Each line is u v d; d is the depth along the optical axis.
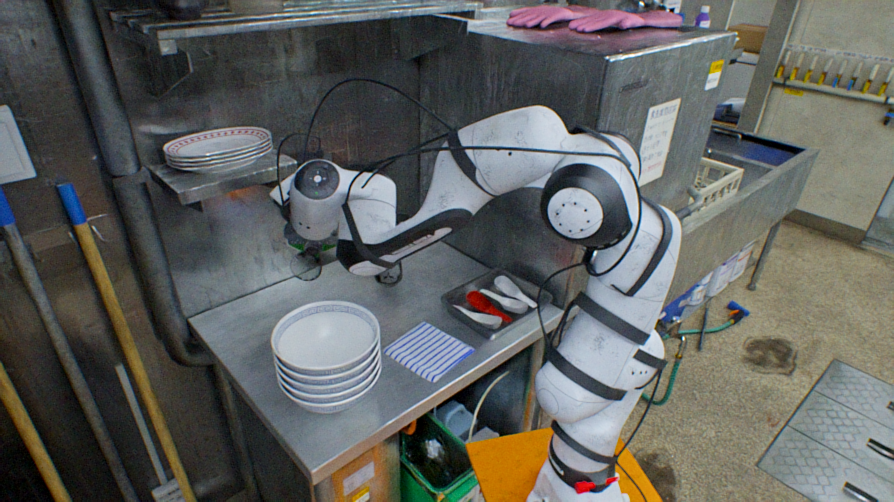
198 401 1.492
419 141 1.649
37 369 1.174
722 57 1.441
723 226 2.058
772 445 2.078
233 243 1.367
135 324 1.281
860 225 3.417
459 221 0.808
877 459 2.035
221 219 1.319
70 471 1.322
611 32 1.378
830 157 3.411
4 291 1.072
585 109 1.180
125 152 1.046
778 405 2.256
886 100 3.072
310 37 1.283
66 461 1.304
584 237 0.685
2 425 1.172
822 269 3.188
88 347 1.229
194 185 1.078
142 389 1.226
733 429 2.140
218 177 1.114
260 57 1.223
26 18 0.929
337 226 1.082
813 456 2.038
